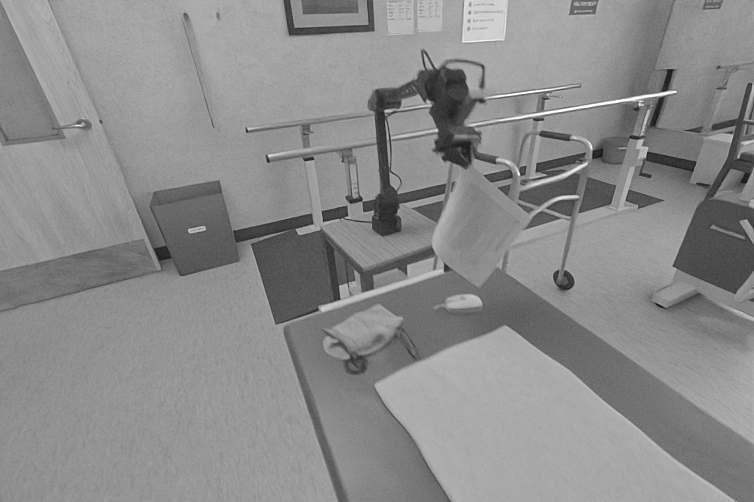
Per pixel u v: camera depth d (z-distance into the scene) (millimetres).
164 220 2225
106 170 2125
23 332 2009
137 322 2029
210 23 2179
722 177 2752
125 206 2246
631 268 2219
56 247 2174
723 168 2733
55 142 1969
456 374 818
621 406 730
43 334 1984
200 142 2430
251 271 2437
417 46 2765
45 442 1412
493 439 681
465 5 2780
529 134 1879
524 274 2227
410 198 3343
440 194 3465
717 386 1462
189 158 2444
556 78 3458
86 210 2163
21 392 1637
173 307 2133
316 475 1245
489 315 992
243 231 2815
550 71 3392
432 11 2698
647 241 2490
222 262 2505
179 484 1244
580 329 926
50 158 1988
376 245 1448
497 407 739
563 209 2927
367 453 675
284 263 2466
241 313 2048
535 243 2552
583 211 2873
